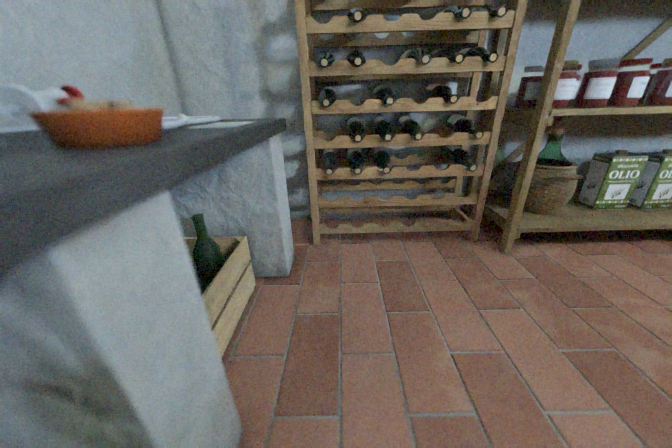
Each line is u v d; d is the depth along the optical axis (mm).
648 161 1088
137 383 252
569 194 1052
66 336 214
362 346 673
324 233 1142
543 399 544
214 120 709
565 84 867
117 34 853
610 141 1265
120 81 861
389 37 1043
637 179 1086
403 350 660
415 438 488
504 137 1255
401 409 533
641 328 703
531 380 581
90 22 762
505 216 1107
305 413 532
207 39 1092
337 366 624
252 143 537
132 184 227
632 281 881
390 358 640
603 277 908
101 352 222
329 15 1060
